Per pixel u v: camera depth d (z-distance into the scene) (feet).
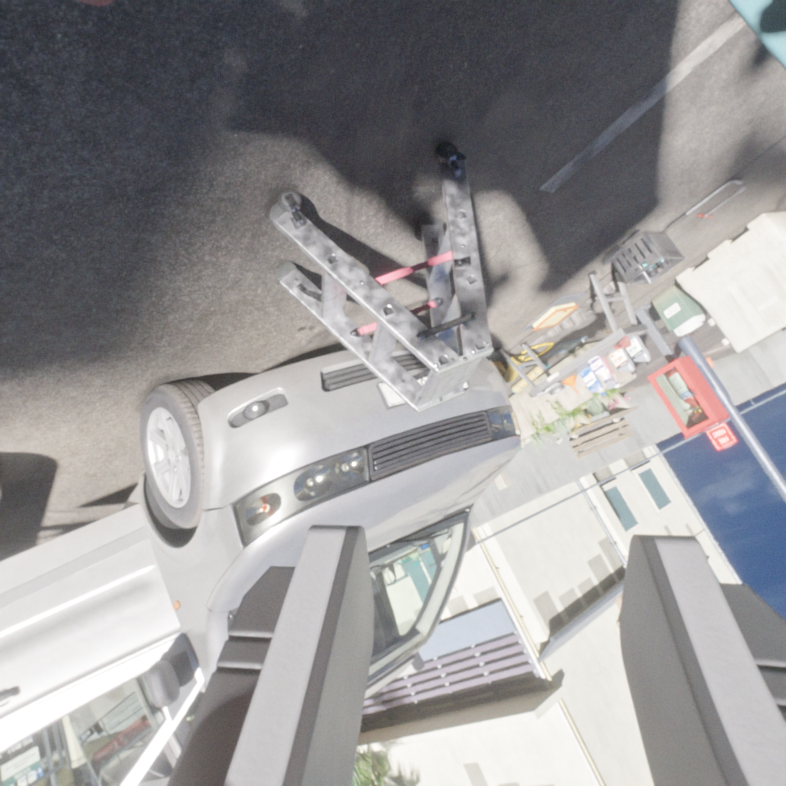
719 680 0.193
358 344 7.789
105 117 5.004
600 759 36.953
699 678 0.193
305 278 8.050
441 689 44.098
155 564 10.209
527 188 9.267
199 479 8.769
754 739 0.178
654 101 8.638
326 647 0.214
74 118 4.889
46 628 9.754
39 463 10.343
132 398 9.708
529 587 39.169
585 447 33.961
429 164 7.580
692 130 9.996
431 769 46.774
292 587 0.238
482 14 5.801
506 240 10.609
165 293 7.556
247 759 0.182
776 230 16.185
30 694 9.433
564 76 7.213
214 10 4.601
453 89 6.559
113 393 9.283
